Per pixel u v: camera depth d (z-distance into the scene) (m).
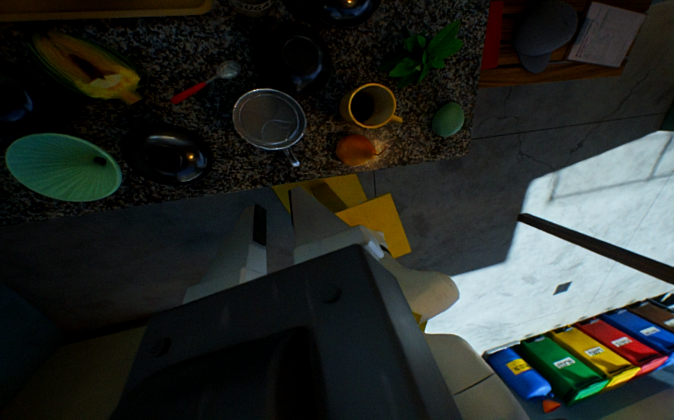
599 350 3.060
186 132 0.368
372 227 0.854
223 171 0.466
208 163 0.398
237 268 0.108
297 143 0.476
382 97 0.421
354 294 0.063
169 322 0.083
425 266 2.038
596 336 3.250
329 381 0.052
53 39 0.283
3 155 0.372
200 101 0.403
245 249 0.115
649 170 2.185
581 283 2.939
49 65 0.299
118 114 0.384
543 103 1.553
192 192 0.470
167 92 0.386
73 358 1.332
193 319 0.079
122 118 0.387
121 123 0.390
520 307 2.837
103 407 1.081
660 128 1.933
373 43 0.426
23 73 0.295
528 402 2.988
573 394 2.728
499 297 2.601
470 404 0.394
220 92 0.404
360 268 0.068
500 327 2.958
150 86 0.377
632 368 2.828
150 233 1.315
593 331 3.318
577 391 2.660
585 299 3.197
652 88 1.725
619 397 2.952
